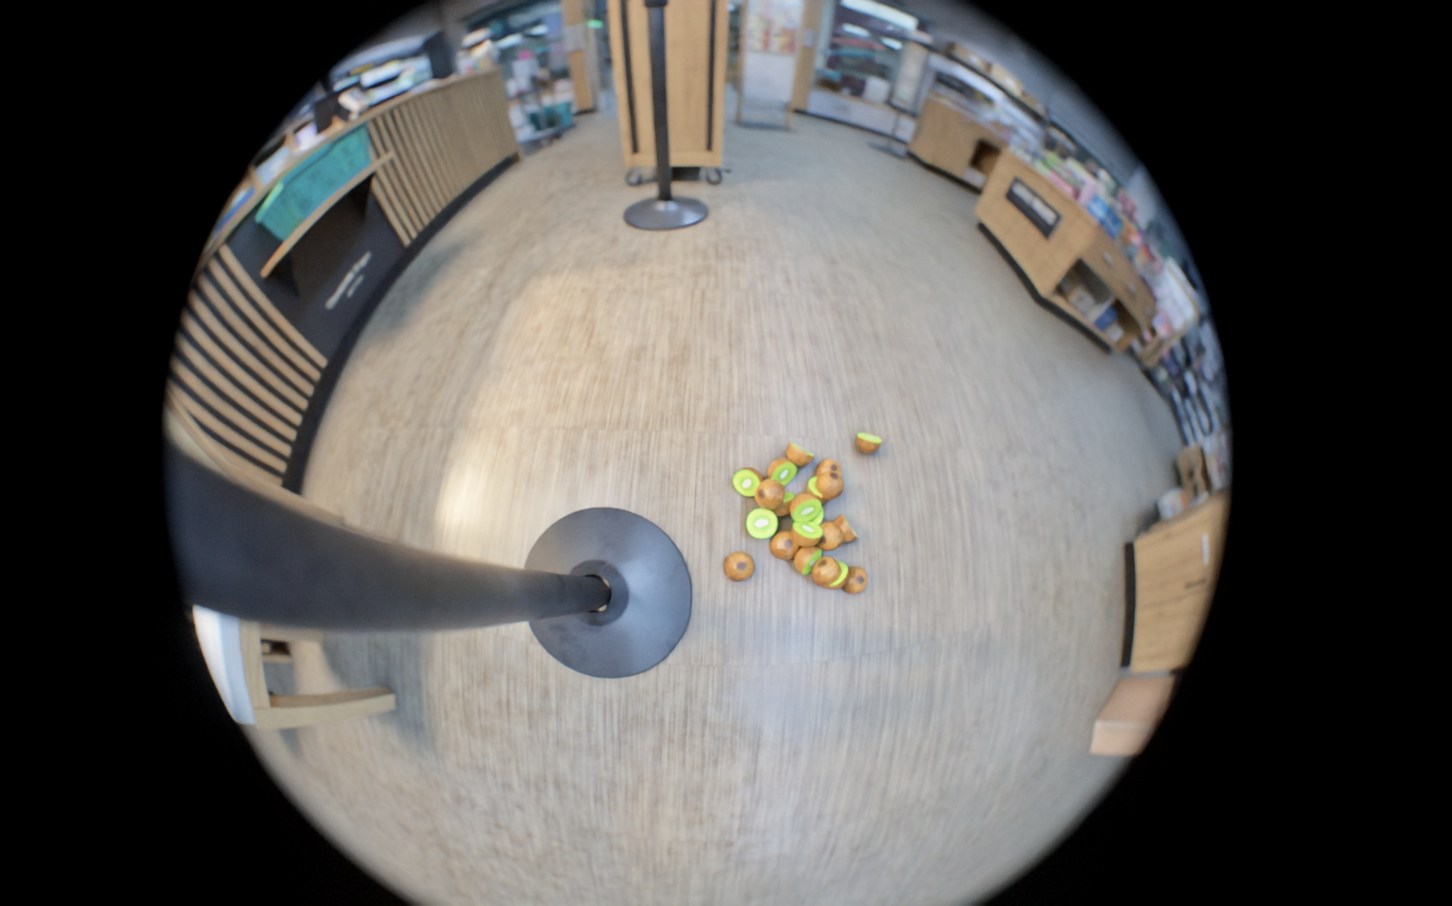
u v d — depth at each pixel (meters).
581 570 0.528
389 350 0.816
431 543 0.579
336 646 0.431
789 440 0.679
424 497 0.619
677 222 0.981
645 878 0.278
